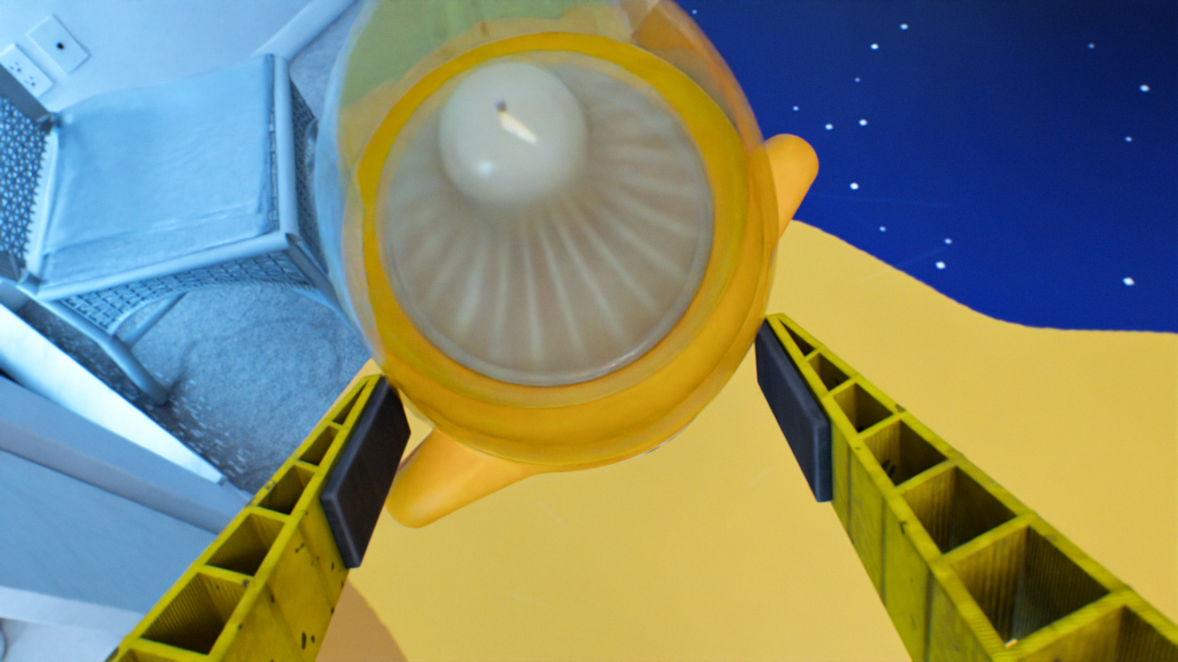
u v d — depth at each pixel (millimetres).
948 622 58
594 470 444
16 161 1289
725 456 438
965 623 55
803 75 584
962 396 438
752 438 442
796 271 496
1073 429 421
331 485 88
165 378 1621
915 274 483
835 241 504
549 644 399
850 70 581
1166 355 435
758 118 568
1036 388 435
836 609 390
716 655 386
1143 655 54
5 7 1502
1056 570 61
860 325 470
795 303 484
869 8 613
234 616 68
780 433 441
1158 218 481
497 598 414
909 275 483
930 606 62
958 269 481
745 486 428
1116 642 56
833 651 380
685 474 436
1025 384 437
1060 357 443
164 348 1662
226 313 1690
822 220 514
